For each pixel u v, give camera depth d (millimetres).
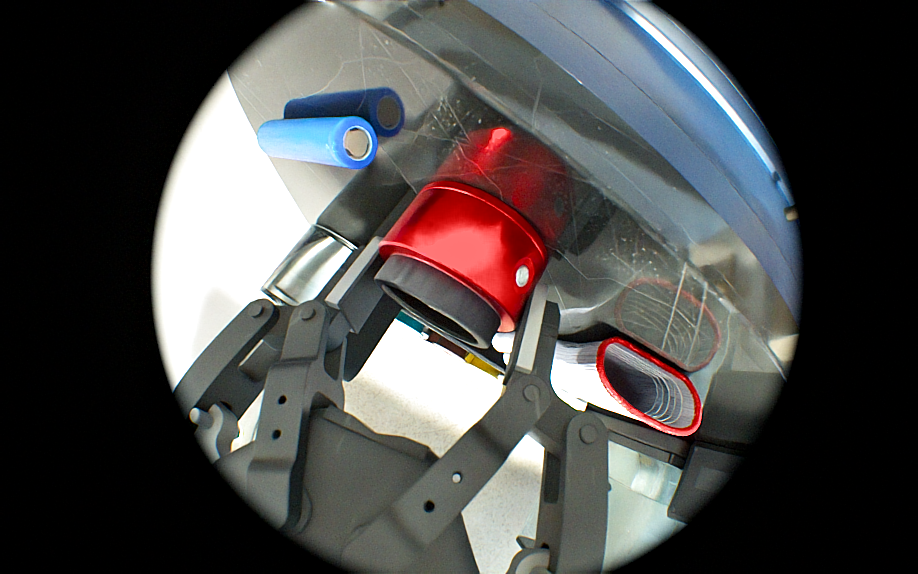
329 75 80
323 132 86
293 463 60
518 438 74
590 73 96
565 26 99
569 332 171
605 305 119
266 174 458
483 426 75
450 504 59
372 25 58
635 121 99
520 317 104
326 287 105
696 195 82
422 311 128
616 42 120
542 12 96
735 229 109
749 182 138
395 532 53
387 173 116
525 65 69
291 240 454
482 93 63
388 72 69
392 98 77
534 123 65
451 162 90
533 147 69
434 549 57
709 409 162
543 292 106
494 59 66
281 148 105
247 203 440
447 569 55
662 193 76
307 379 75
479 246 87
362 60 69
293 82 91
